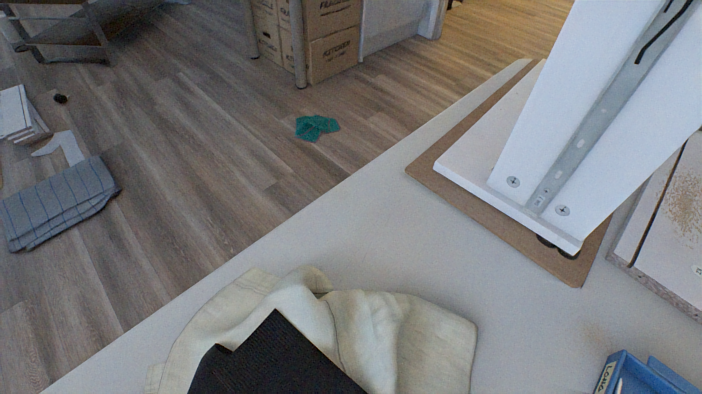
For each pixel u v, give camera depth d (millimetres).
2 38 2329
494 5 2952
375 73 1995
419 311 270
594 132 253
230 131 1592
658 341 272
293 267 318
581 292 304
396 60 2119
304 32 1672
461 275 316
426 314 271
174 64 2040
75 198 1241
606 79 228
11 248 1103
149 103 1745
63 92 1816
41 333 926
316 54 1769
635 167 245
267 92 1828
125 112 1688
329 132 1597
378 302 272
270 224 1233
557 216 321
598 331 278
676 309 292
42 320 952
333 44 1819
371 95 1829
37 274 1055
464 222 359
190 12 2647
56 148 1488
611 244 342
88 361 251
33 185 1278
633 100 223
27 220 1156
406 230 350
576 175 284
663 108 212
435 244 339
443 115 490
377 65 2064
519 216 344
